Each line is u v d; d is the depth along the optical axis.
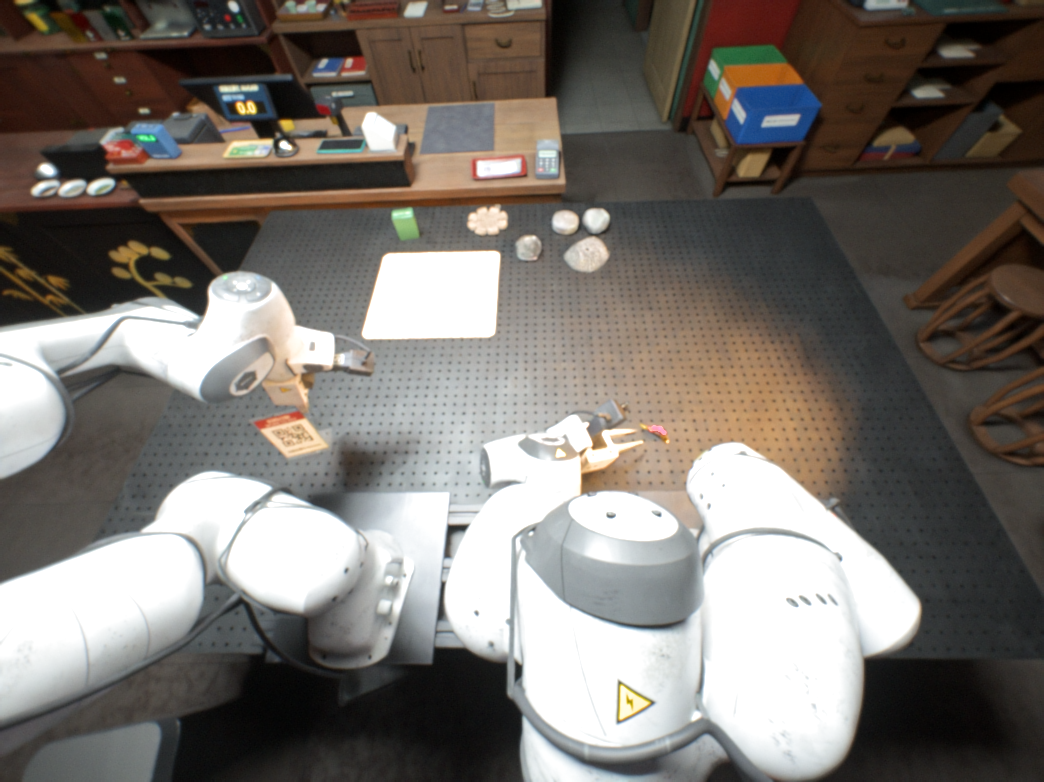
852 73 2.295
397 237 1.348
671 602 0.213
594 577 0.216
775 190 2.746
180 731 0.914
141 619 0.323
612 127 3.298
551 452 0.617
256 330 0.551
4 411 0.316
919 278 2.333
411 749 1.330
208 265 1.747
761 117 2.344
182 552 0.371
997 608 0.747
